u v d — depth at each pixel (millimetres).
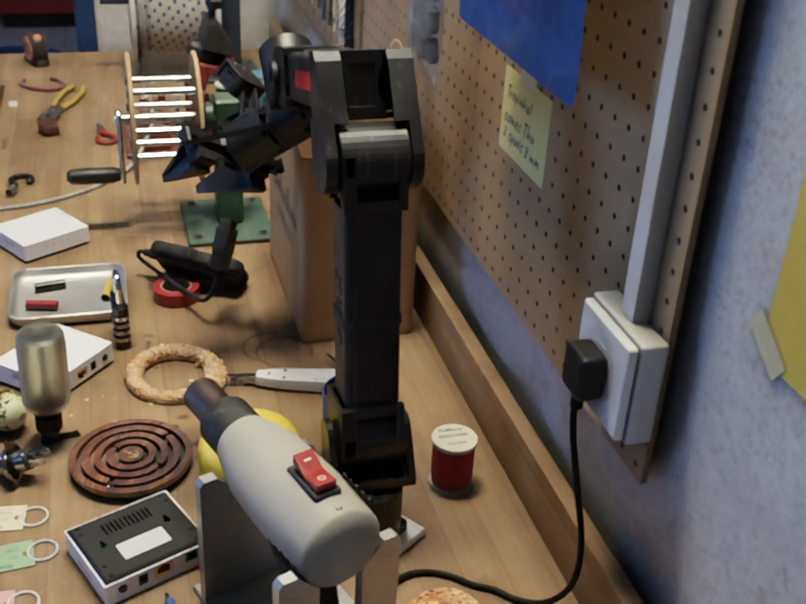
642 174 802
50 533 1012
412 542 1019
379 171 866
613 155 846
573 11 764
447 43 1234
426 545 1023
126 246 1557
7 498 1053
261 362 1297
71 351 1245
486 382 1164
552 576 995
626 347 783
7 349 1294
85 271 1462
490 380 1159
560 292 973
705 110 709
